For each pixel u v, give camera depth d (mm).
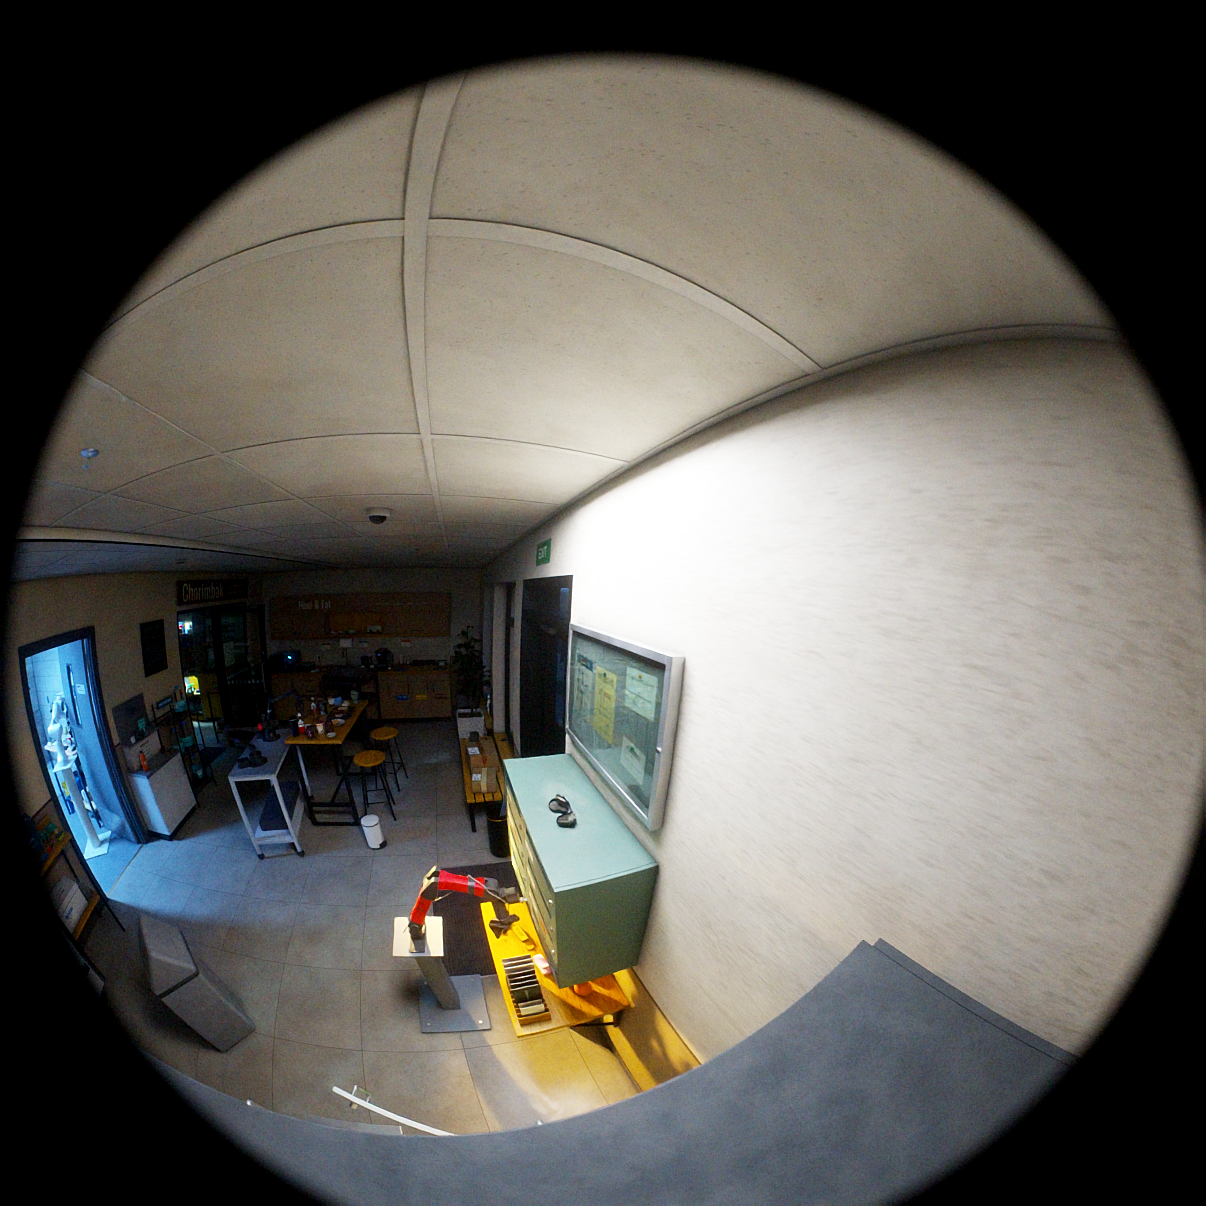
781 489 463
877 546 336
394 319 246
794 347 297
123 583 909
